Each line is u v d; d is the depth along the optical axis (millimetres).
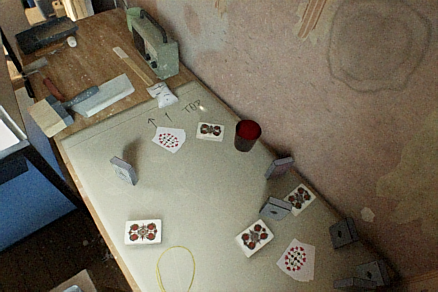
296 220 649
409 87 385
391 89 414
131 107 824
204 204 653
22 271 1170
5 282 1122
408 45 354
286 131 709
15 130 668
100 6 1530
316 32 480
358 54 434
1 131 715
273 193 689
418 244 506
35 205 1158
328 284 561
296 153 721
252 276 562
